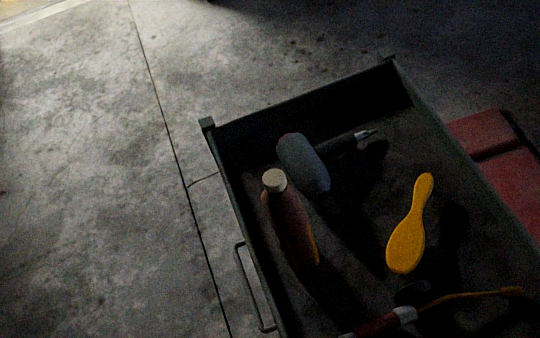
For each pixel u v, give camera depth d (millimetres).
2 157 2614
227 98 2548
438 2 2646
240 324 1894
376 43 2566
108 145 2522
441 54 2445
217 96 2569
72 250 2216
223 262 2048
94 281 2111
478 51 2412
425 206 1089
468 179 1104
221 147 1284
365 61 2512
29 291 2142
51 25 3179
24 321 2068
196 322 1930
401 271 986
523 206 1819
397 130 1212
